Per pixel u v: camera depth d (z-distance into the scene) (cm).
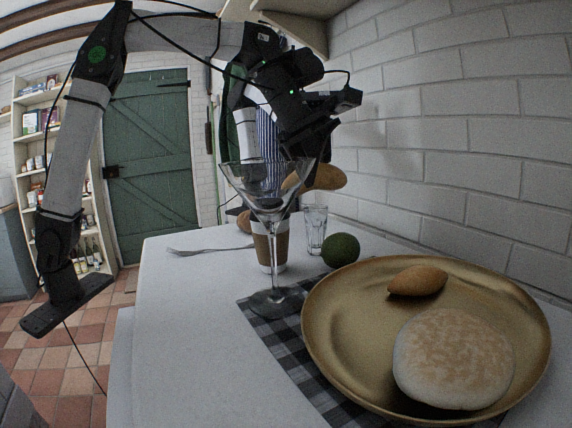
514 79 27.9
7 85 135.0
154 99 221.0
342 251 39.4
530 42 22.0
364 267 37.7
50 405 67.4
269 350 25.1
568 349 13.0
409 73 49.4
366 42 58.2
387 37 51.5
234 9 88.9
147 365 21.8
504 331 20.0
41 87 142.5
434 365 14.6
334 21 66.6
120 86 200.3
